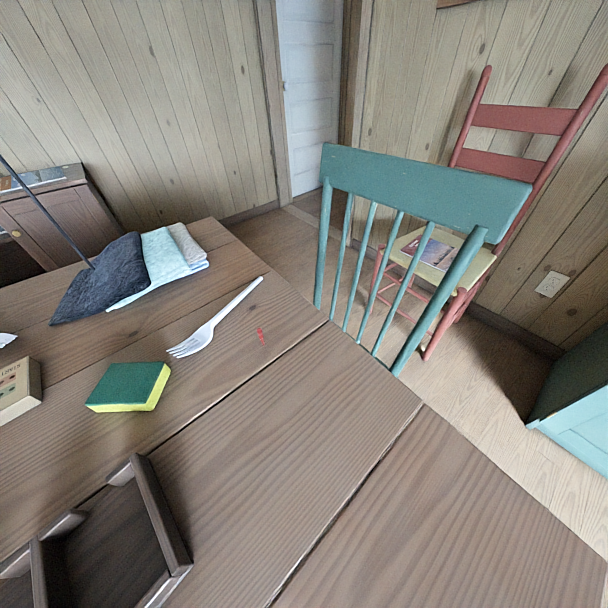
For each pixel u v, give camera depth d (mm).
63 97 1287
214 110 1765
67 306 428
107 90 1377
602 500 788
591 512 768
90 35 1246
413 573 194
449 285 431
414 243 1114
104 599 186
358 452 256
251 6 1611
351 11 2052
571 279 971
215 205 2121
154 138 1620
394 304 543
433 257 1028
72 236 1274
